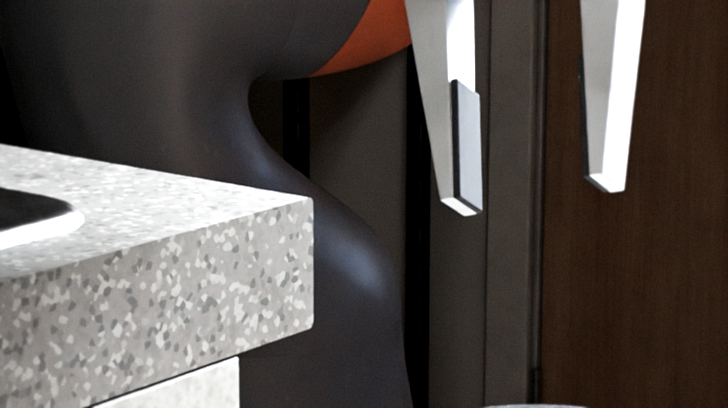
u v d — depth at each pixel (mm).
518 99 2519
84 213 584
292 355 1018
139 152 987
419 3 555
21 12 991
